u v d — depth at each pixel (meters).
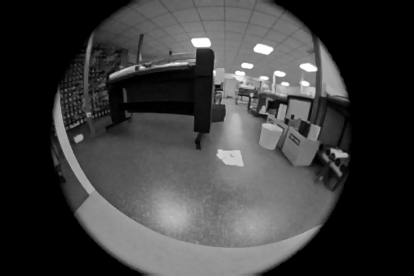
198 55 0.907
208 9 1.099
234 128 1.927
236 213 0.502
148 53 3.598
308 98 0.954
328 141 0.853
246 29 1.682
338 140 0.758
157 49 3.332
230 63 5.497
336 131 0.737
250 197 0.607
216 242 0.337
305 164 0.836
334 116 0.685
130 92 1.568
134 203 0.495
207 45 3.201
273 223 0.384
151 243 0.183
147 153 1.040
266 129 1.191
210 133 1.643
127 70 0.939
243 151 1.186
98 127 1.676
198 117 1.227
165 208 0.516
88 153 0.822
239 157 1.058
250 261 0.126
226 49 3.430
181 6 0.969
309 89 4.605
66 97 0.914
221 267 0.124
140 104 1.424
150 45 2.797
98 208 0.217
